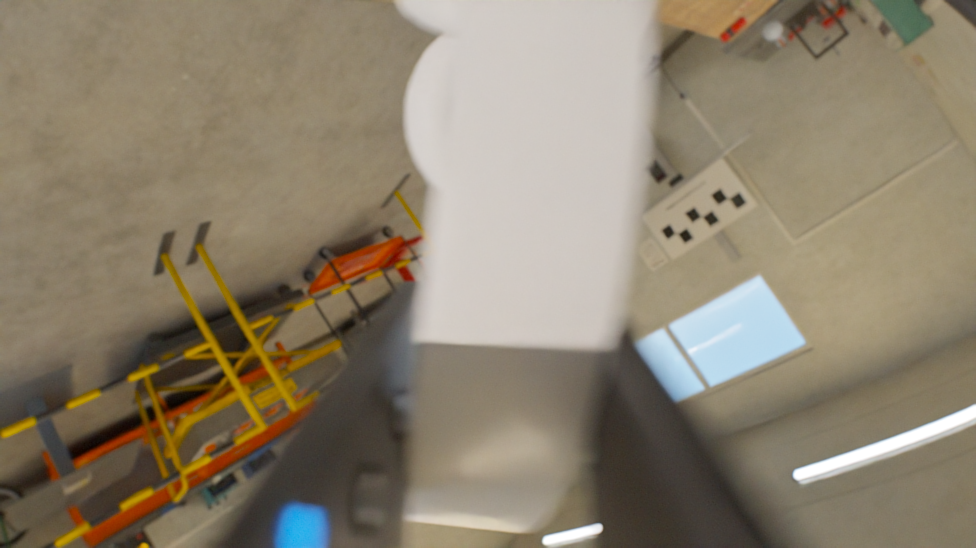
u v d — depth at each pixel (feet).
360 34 6.463
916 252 12.787
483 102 0.210
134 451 9.541
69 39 3.973
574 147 0.211
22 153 4.612
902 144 12.282
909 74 11.685
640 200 17.272
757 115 14.316
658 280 17.750
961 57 5.700
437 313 0.220
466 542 20.461
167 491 13.488
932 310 12.894
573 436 0.243
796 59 13.241
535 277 0.216
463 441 0.248
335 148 8.639
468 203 0.211
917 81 11.617
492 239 0.213
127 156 5.691
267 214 9.187
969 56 5.238
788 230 14.743
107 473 9.696
